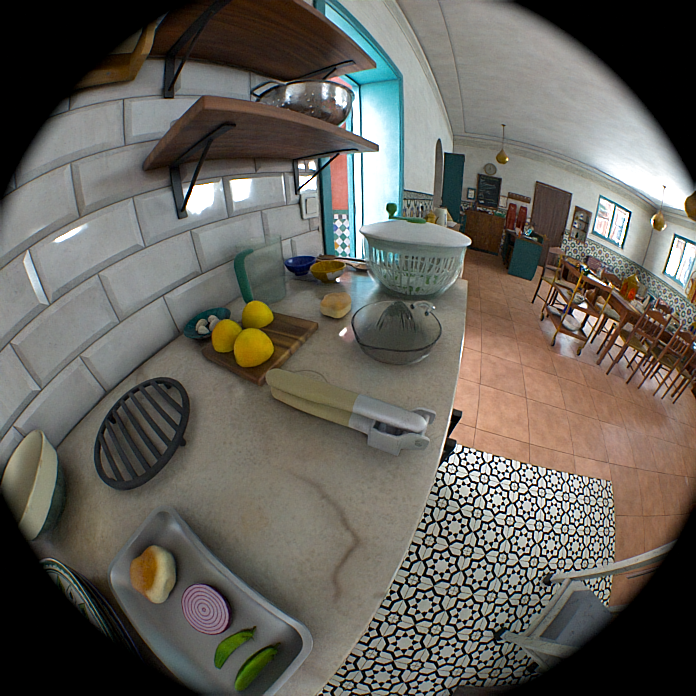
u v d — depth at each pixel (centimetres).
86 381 20.1
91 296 19.1
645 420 80.2
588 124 83.2
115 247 20.8
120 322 25.7
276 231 53.8
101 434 16.5
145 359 31.3
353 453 20.1
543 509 69.6
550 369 150.5
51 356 13.4
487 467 97.2
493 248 444.6
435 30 50.2
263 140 26.3
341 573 11.4
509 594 41.3
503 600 39.9
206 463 18.3
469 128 286.2
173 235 30.5
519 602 35.9
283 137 26.8
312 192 60.1
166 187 25.0
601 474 69.5
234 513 14.7
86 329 19.3
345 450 20.4
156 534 10.6
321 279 50.9
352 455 20.0
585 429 98.7
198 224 34.2
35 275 8.7
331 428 22.5
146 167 18.5
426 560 65.1
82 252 15.5
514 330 199.2
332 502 16.3
